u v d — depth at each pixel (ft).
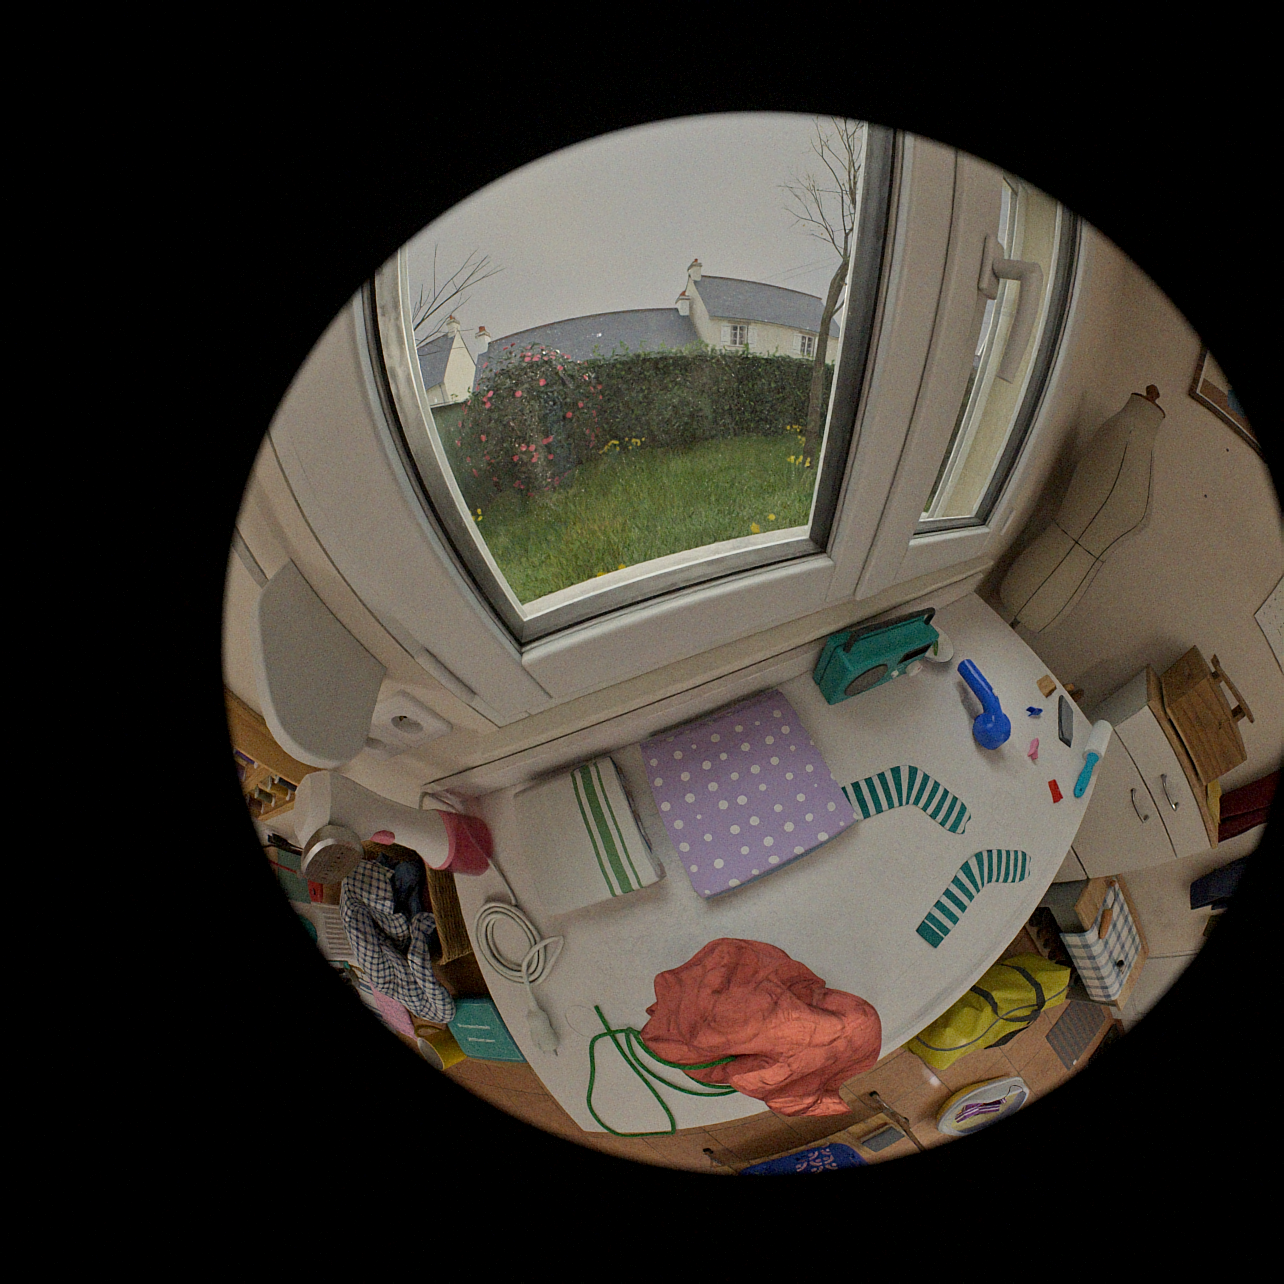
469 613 0.447
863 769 1.221
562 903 0.628
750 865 0.857
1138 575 1.206
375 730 0.393
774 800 1.022
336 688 0.182
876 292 0.326
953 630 1.860
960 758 1.246
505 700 0.670
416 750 0.588
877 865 0.934
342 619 0.218
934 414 0.583
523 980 0.368
